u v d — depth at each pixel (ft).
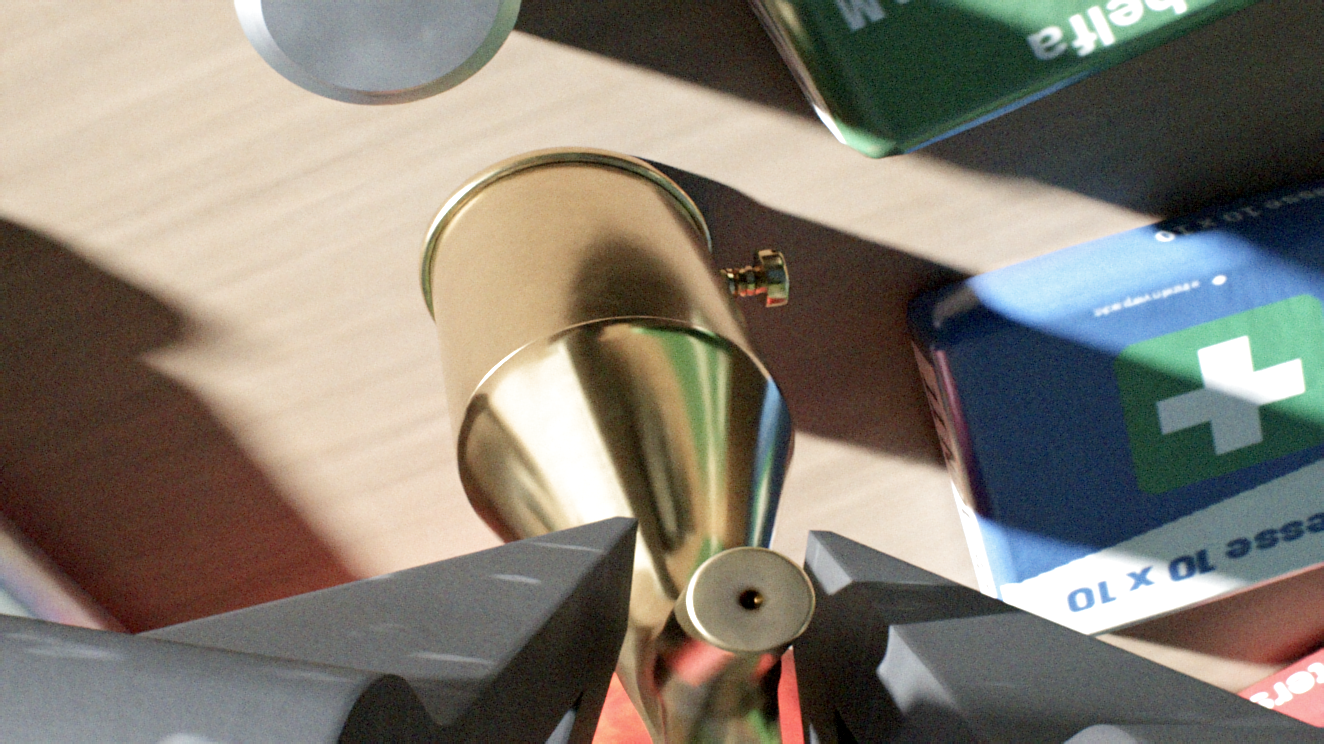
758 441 0.511
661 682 0.394
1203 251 0.679
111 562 0.732
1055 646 0.322
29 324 0.673
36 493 0.710
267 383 0.699
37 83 0.625
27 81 0.624
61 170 0.643
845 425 0.745
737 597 0.324
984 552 0.741
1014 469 0.712
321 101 0.644
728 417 0.508
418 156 0.660
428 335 0.698
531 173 0.651
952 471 0.740
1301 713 0.814
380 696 0.210
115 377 0.689
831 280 0.710
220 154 0.649
